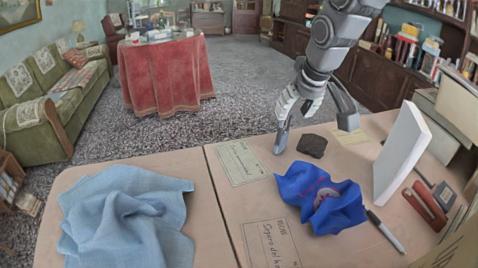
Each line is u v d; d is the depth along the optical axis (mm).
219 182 389
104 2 4028
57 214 278
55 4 1816
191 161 433
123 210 277
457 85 301
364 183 381
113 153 1477
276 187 381
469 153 439
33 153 1080
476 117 255
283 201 354
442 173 379
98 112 1997
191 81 1812
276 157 450
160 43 1510
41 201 960
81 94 1609
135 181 347
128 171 371
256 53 3967
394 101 1789
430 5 1074
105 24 2972
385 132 542
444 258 105
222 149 467
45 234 235
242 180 393
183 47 1626
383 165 356
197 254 268
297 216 327
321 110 2136
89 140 1590
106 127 1766
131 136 1668
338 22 182
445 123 411
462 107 298
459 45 1040
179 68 1731
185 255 262
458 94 304
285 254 269
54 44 1664
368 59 2030
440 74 1322
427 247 226
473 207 184
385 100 1913
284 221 318
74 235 218
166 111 1846
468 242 77
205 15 5108
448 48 1194
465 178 345
